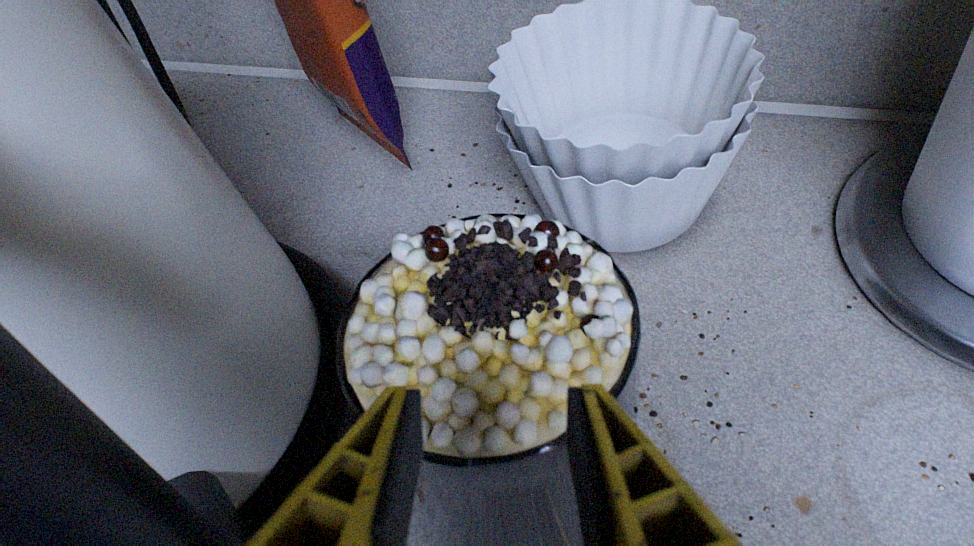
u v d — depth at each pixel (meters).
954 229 0.260
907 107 0.350
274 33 0.435
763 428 0.256
